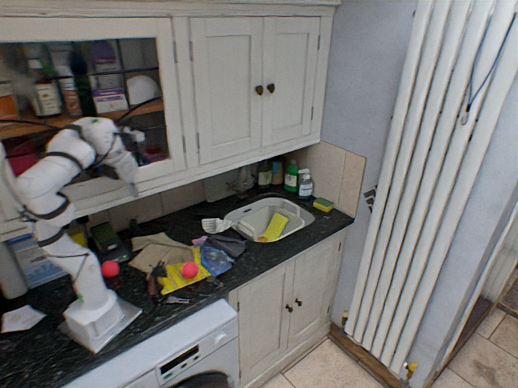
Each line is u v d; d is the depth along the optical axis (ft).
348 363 6.580
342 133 5.333
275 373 6.322
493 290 7.144
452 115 3.627
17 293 3.945
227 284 4.257
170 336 3.781
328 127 5.516
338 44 4.879
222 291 4.176
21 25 2.686
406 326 5.039
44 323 3.669
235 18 3.833
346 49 4.803
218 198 6.054
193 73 3.782
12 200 3.138
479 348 6.941
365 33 4.504
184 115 3.922
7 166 3.011
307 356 6.693
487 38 3.177
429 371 5.464
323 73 5.122
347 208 5.701
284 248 4.908
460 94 3.508
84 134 3.037
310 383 6.214
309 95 5.120
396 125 4.163
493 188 3.880
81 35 2.962
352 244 5.914
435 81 3.650
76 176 2.949
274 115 4.872
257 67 4.302
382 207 4.732
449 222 4.016
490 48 3.179
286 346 6.236
